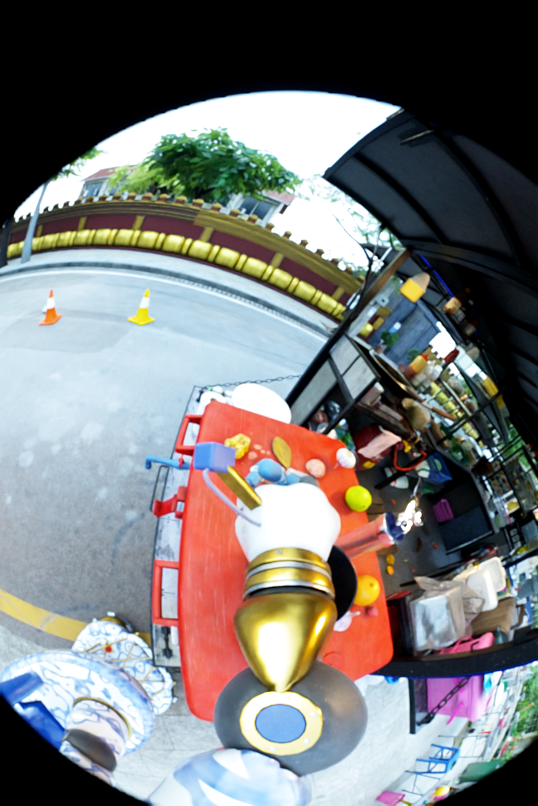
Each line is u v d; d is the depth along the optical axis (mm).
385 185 242
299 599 92
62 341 1136
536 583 1348
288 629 74
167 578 665
